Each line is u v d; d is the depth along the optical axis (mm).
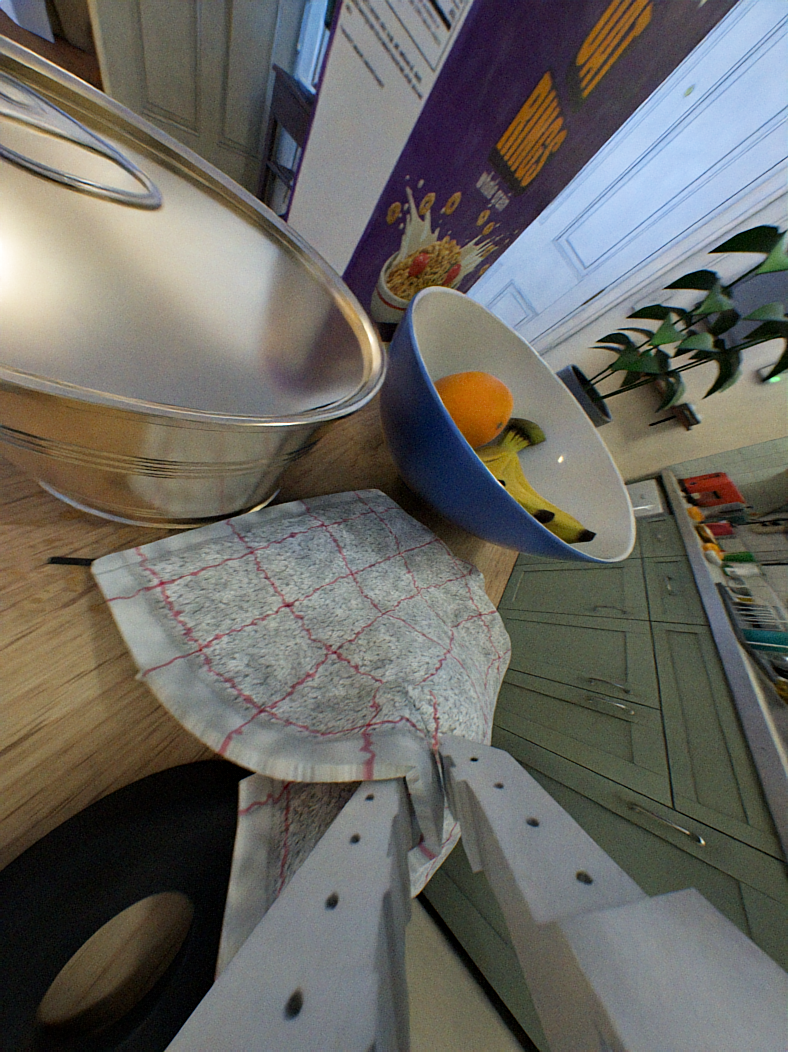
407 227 161
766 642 784
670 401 293
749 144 912
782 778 541
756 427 1373
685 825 570
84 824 73
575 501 239
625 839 600
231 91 1226
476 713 97
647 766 671
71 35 1361
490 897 632
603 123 165
